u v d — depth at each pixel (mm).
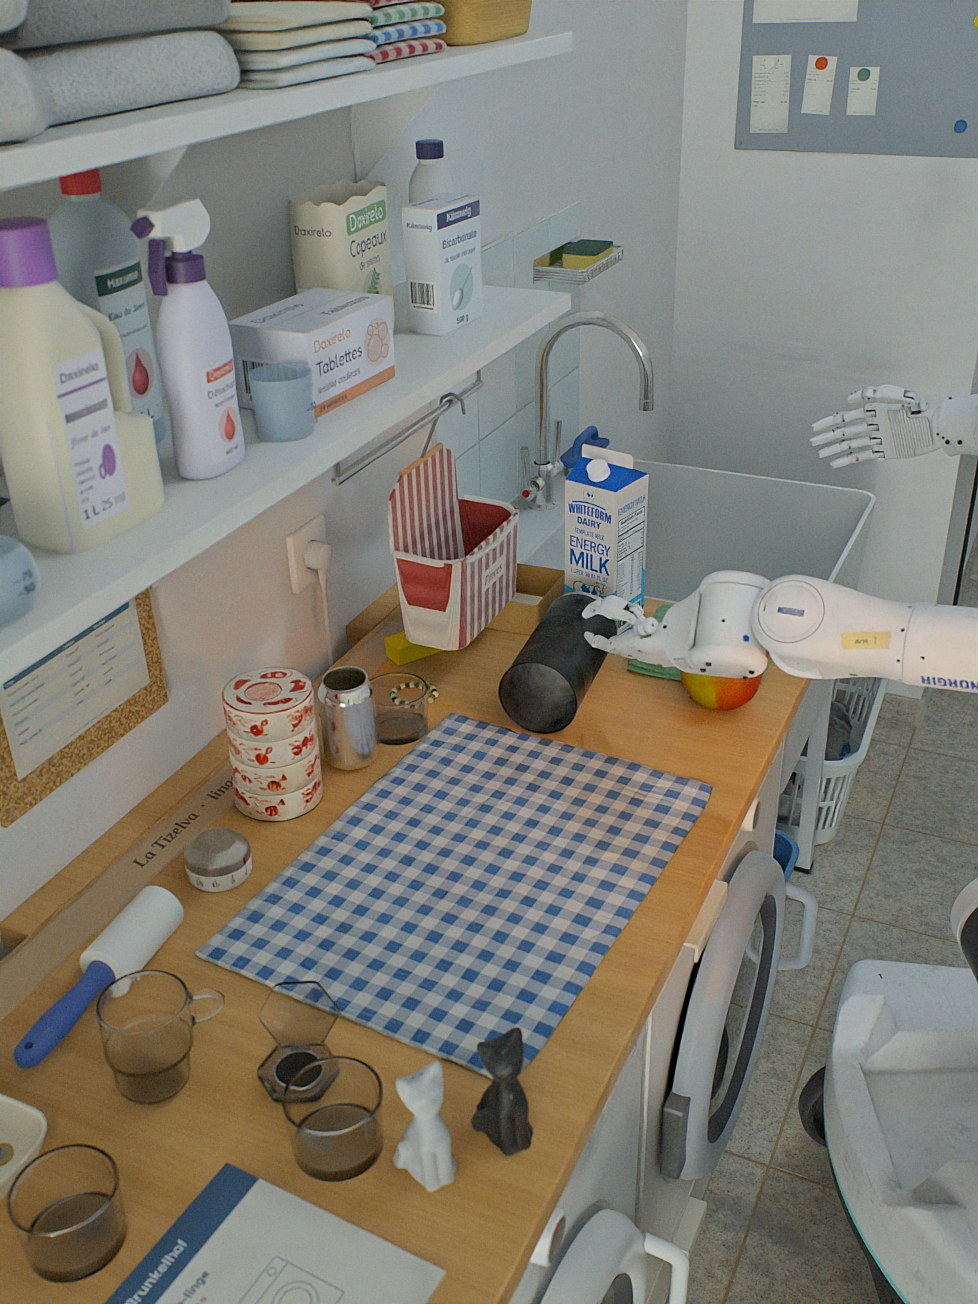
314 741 1460
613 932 1286
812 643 1246
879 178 2700
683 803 1467
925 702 3224
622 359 2756
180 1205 1028
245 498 1152
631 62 2477
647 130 2628
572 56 2222
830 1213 2035
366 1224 1009
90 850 1430
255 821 1468
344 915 1321
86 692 1372
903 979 1949
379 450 1449
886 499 3011
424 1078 999
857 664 1249
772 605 1273
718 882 1534
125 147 930
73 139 884
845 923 2616
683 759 1553
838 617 1244
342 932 1297
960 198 2652
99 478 1051
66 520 1040
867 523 2294
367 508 1870
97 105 952
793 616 1261
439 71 1317
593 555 1760
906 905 2659
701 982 1584
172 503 1146
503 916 1310
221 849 1352
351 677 1553
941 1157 1763
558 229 2288
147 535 1087
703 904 1500
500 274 2107
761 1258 1970
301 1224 1008
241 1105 1114
